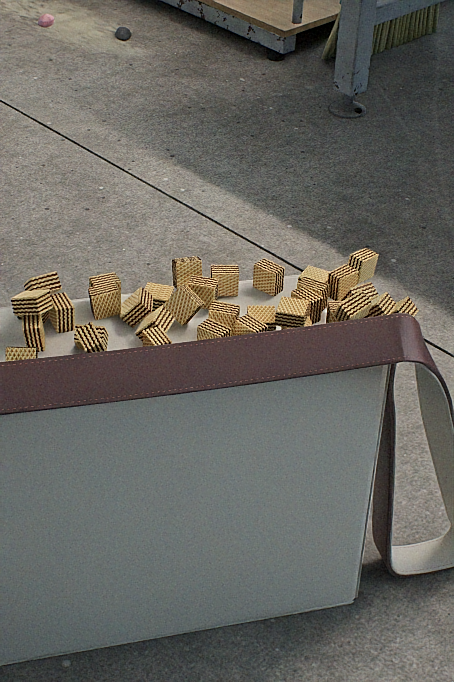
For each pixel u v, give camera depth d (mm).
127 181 1862
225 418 1035
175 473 1054
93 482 1036
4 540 1047
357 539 1160
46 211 1781
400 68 2238
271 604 1179
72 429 1001
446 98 2145
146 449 1031
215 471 1064
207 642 1165
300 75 2194
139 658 1147
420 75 2217
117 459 1029
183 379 959
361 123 2053
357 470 1110
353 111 2070
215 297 1053
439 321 1605
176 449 1040
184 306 1023
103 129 1994
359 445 1093
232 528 1107
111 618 1132
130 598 1124
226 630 1178
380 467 1168
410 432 1424
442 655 1166
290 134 2010
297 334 984
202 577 1133
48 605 1102
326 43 2314
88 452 1017
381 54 2284
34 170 1876
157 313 1003
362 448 1097
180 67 2198
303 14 2255
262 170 1908
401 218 1811
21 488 1020
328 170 1918
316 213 1811
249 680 1132
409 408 1459
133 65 2196
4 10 2371
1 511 1029
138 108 2060
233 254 1712
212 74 2181
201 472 1061
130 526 1074
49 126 1994
